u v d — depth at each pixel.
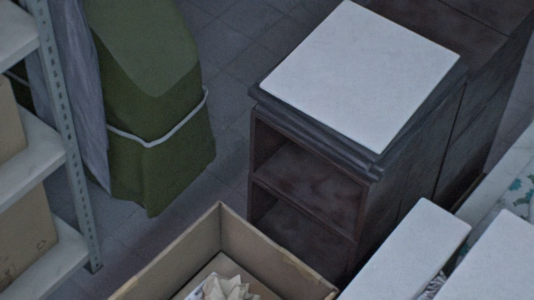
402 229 1.710
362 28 1.717
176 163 2.932
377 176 1.584
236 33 3.636
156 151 2.811
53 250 2.856
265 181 1.825
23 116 2.531
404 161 1.691
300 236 1.986
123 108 2.684
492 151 3.313
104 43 2.548
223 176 3.202
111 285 2.924
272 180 1.827
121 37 2.574
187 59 2.711
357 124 1.573
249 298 1.761
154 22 2.644
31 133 2.496
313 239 1.983
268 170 1.842
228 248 1.925
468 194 2.335
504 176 2.235
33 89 2.501
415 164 1.771
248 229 1.822
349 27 1.718
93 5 2.525
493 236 1.494
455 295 1.425
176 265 1.831
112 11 2.563
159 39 2.651
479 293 1.428
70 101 2.395
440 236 1.703
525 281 1.445
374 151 1.546
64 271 2.812
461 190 2.280
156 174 2.885
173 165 2.922
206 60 3.540
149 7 2.637
